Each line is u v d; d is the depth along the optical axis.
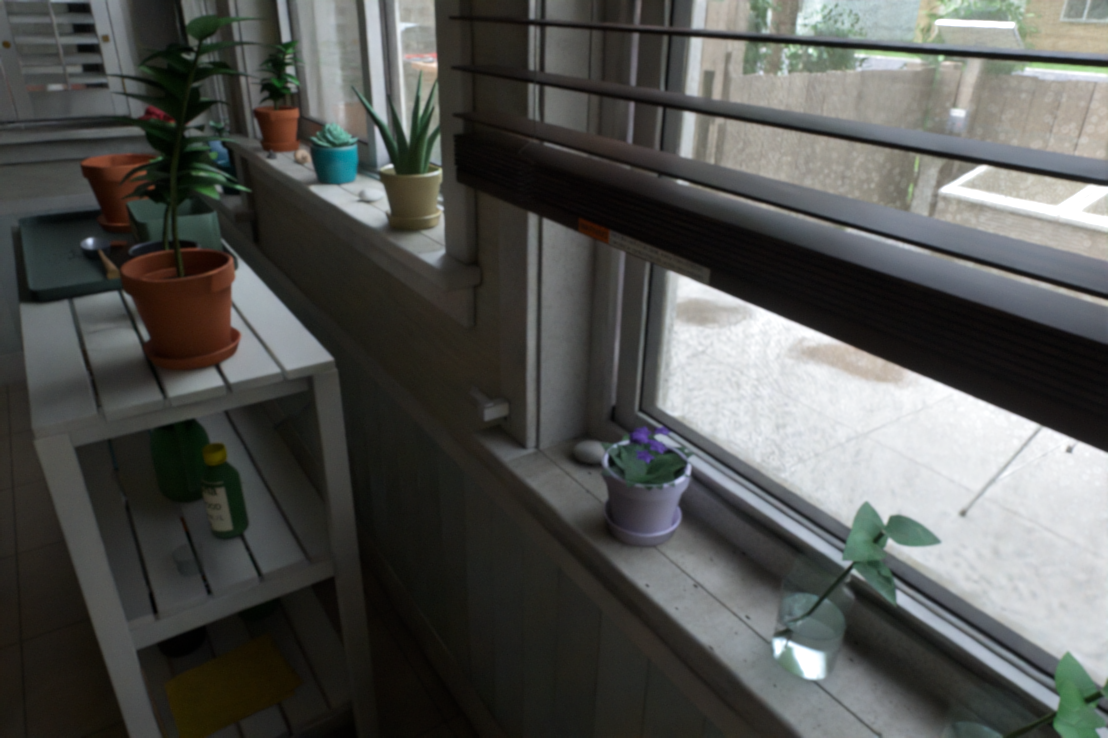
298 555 1.153
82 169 1.459
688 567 0.762
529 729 1.198
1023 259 0.353
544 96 0.773
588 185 0.593
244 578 1.105
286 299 1.897
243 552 1.157
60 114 2.375
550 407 0.940
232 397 0.988
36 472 2.147
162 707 1.290
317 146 1.387
